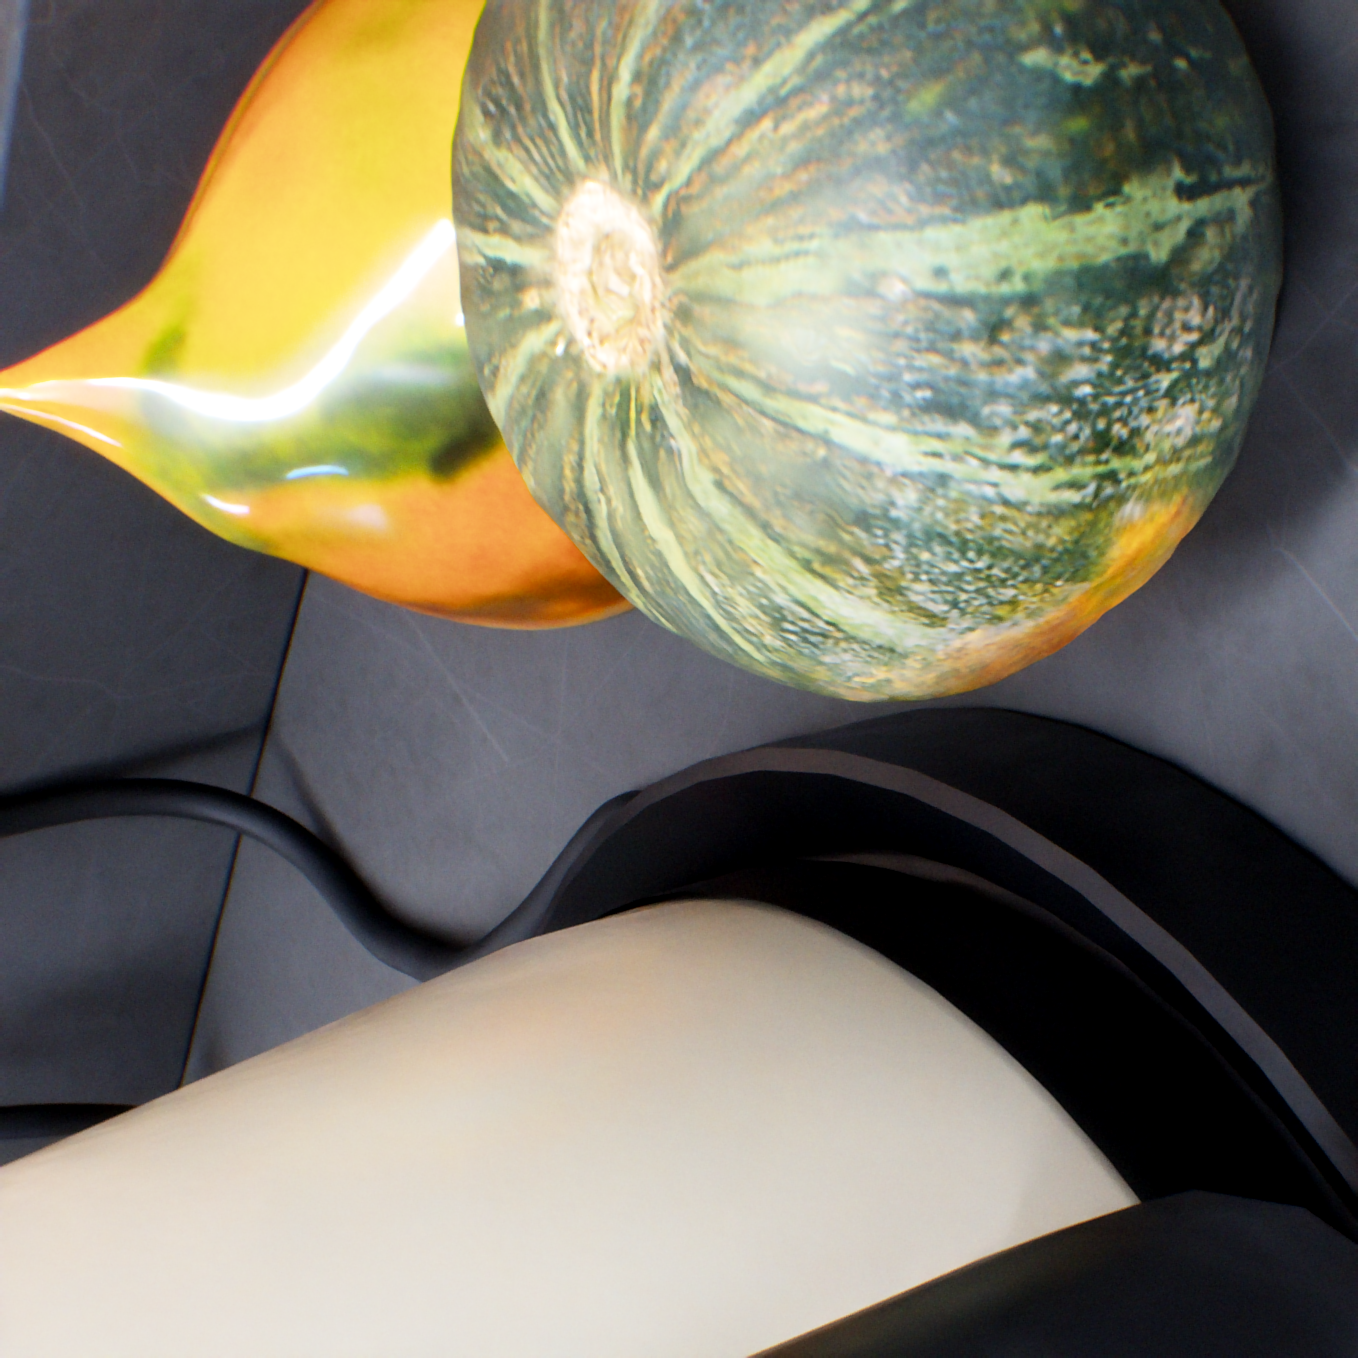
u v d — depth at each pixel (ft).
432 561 0.821
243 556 1.162
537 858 1.079
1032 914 0.733
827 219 0.516
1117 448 0.543
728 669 0.919
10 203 0.907
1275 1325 0.381
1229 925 0.656
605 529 0.612
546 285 0.595
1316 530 0.666
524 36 0.574
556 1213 0.597
